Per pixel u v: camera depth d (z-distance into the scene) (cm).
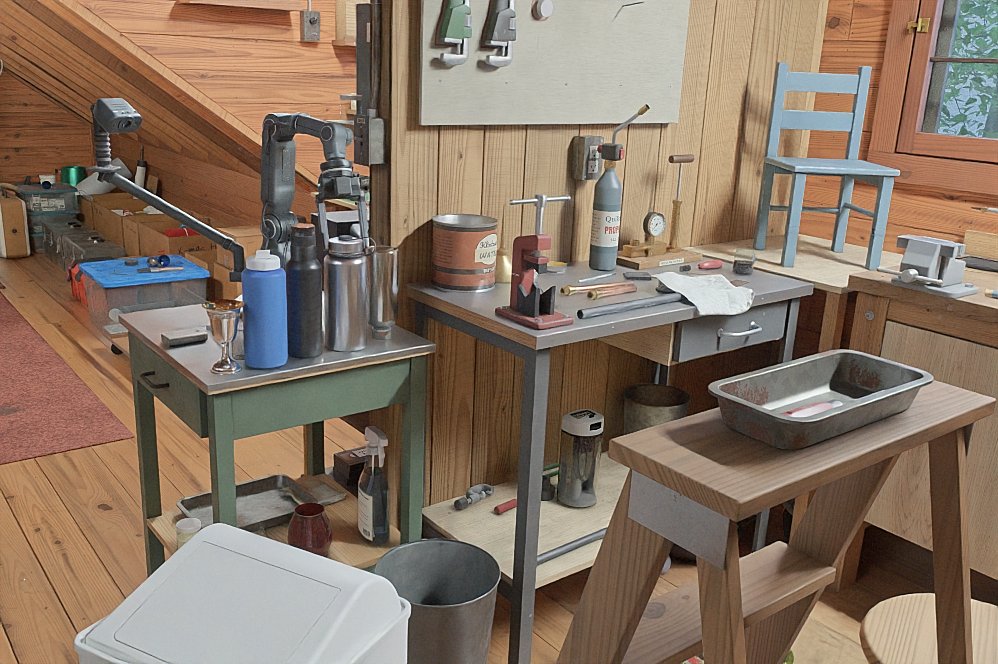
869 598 254.6
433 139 216.9
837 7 294.3
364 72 238.2
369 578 127.6
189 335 194.9
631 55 244.5
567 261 254.1
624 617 91.2
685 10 252.6
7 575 246.9
